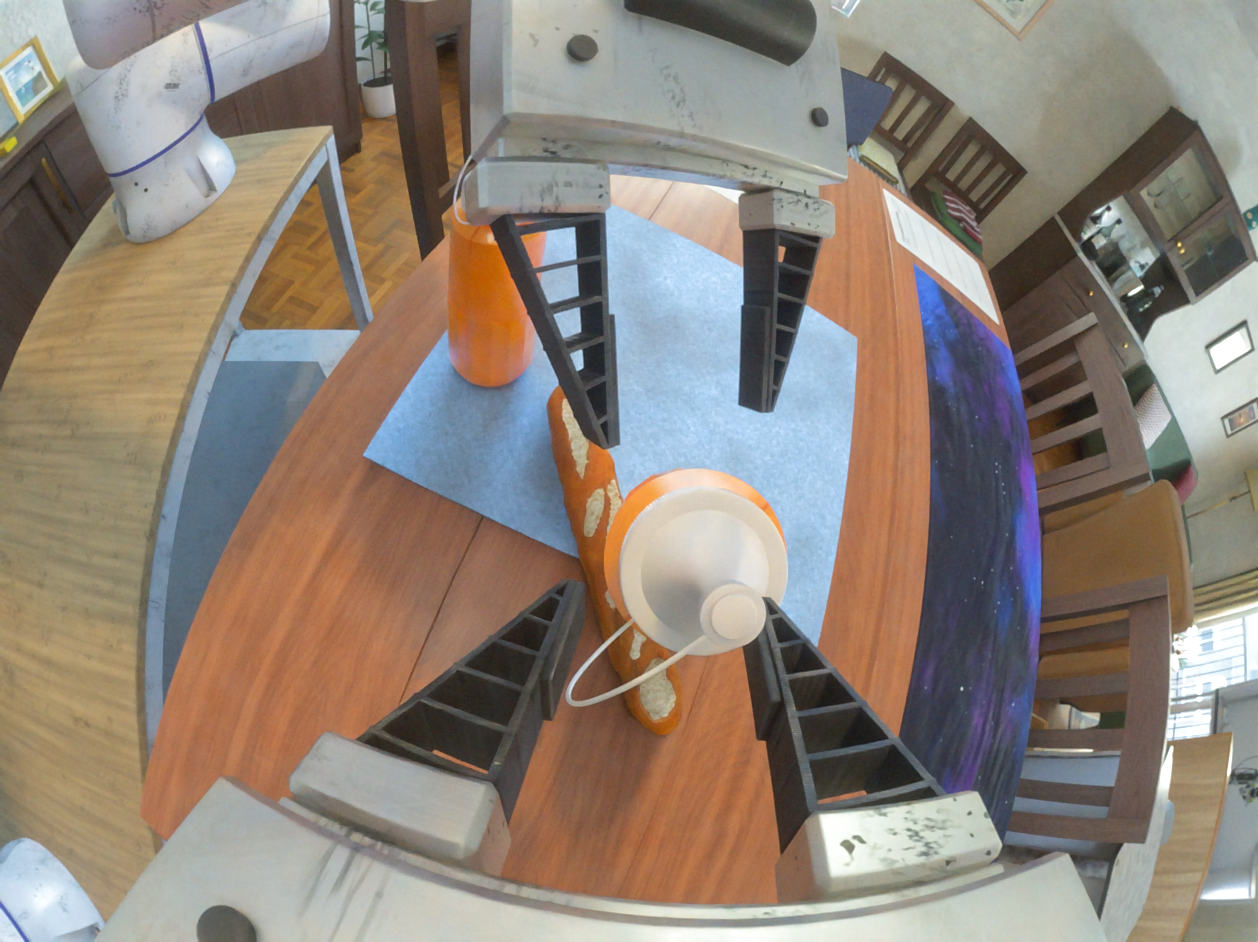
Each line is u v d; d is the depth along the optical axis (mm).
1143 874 220
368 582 260
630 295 393
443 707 61
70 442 240
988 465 487
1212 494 1834
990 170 1418
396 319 326
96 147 184
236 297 372
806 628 330
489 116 70
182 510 612
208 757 182
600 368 104
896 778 53
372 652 246
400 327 325
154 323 309
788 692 68
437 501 291
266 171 412
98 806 145
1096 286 1303
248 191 394
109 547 237
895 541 391
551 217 88
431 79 443
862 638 345
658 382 368
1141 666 342
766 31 69
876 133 1616
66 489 227
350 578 257
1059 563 1304
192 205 342
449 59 1753
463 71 484
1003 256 1803
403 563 271
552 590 96
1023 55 874
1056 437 656
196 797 166
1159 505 856
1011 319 1754
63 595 199
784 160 93
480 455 306
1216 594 1510
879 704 328
